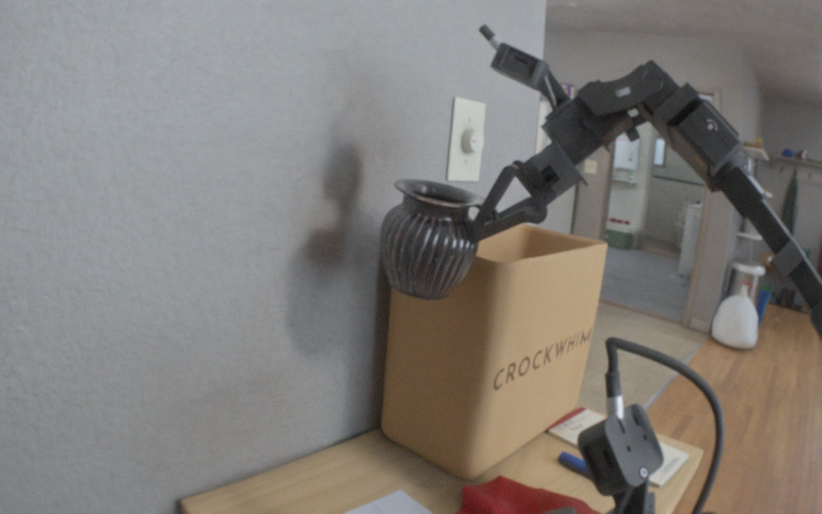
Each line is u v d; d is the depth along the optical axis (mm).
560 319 651
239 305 510
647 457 275
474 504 520
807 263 314
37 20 288
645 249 8077
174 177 428
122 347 419
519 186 849
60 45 313
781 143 5100
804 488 1692
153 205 418
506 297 536
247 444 550
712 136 341
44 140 326
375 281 648
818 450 1992
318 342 600
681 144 376
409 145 639
